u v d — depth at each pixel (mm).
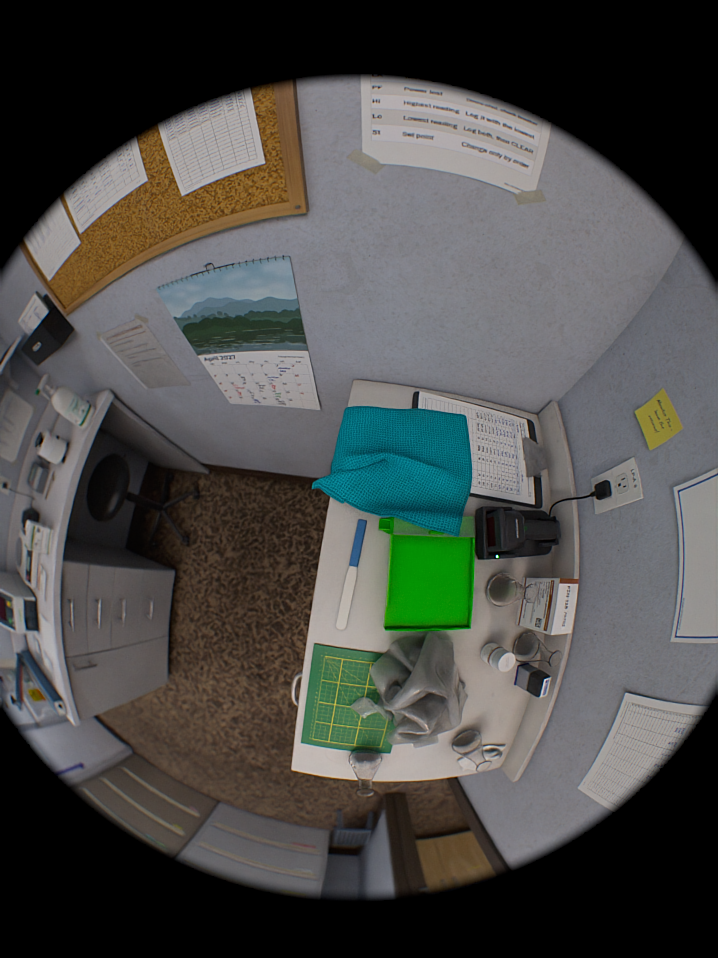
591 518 332
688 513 114
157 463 1397
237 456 1164
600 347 269
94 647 498
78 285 169
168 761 714
